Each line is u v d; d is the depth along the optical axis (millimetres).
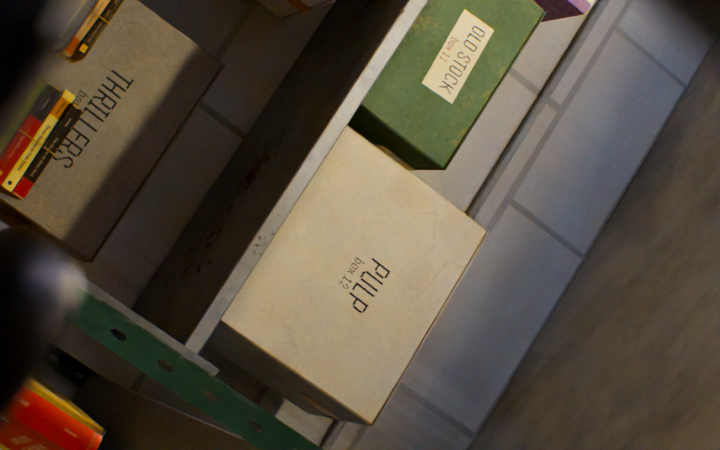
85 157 3140
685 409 3069
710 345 3127
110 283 3356
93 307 1798
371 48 3081
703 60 3835
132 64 3163
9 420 1848
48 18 101
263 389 3479
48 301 159
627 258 3582
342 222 3107
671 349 3229
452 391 3631
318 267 3088
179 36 3192
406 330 3154
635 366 3299
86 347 3341
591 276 3665
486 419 3663
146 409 2896
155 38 3176
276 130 3265
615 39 3748
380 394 3132
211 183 3424
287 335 3063
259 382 3474
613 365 3369
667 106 3801
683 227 3466
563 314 3666
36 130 2952
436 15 3158
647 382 3229
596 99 3735
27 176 2954
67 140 3126
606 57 3741
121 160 3164
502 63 3210
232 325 3023
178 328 3021
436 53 3161
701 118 3680
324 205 3094
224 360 3446
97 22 2990
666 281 3394
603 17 3736
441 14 3161
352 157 3116
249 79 3447
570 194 3719
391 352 3142
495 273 3659
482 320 3651
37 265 161
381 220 3137
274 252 3055
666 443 3053
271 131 3289
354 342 3113
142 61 3169
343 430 3543
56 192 3123
